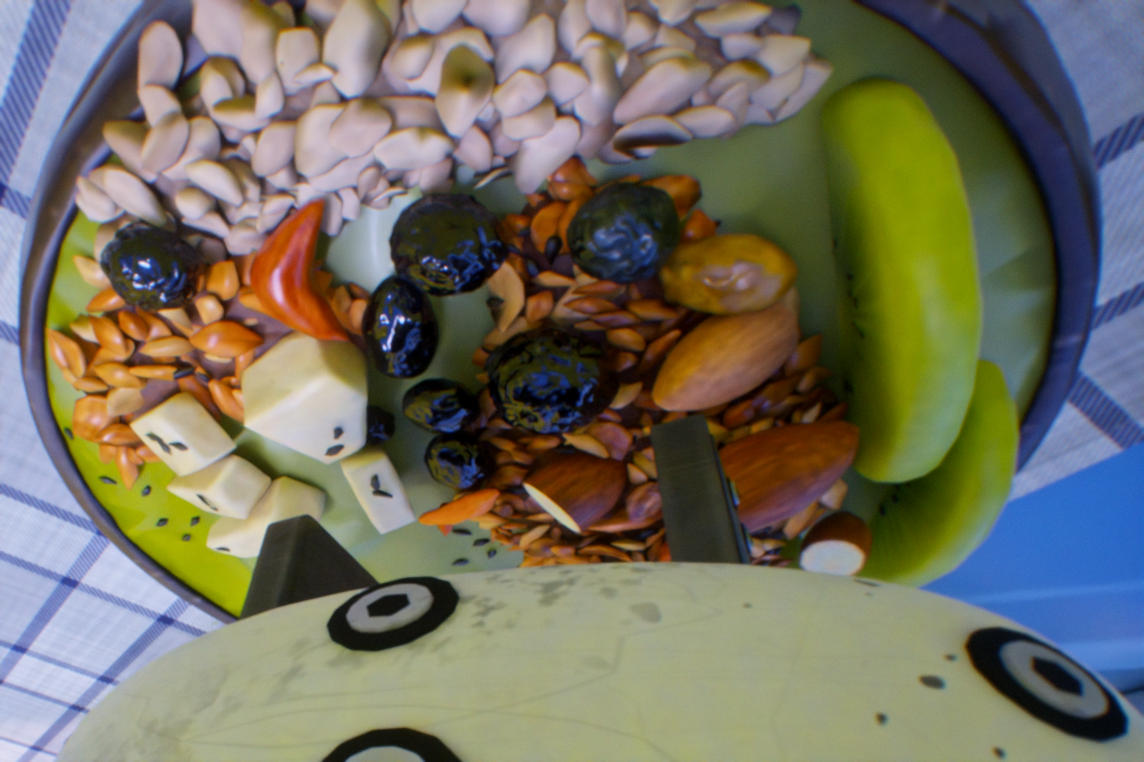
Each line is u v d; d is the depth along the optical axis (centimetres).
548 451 9.5
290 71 6.7
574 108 6.7
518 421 8.3
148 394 10.2
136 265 7.7
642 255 6.9
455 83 6.6
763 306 7.4
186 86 7.4
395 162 7.1
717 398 8.0
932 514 9.5
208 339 8.9
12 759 37.0
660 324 8.1
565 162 7.4
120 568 24.0
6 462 20.8
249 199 7.7
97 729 5.1
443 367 9.2
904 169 6.3
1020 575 20.4
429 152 7.0
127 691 5.3
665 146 7.5
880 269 6.8
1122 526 18.7
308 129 6.9
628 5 6.4
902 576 10.2
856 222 7.1
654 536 10.1
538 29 6.3
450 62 6.5
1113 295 14.3
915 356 6.8
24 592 25.6
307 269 7.8
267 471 10.9
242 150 7.5
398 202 7.9
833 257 8.0
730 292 7.3
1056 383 8.9
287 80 6.8
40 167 14.4
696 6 6.6
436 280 7.3
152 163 7.5
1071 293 8.0
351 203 7.6
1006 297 8.3
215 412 10.2
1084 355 15.3
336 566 8.2
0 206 15.1
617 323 8.0
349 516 11.4
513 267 8.0
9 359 18.0
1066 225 7.5
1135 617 21.3
